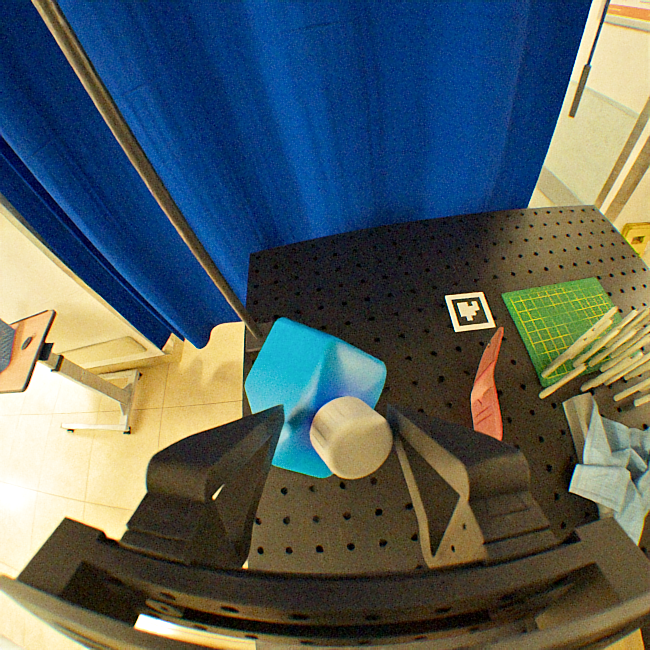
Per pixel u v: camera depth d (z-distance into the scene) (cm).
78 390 167.7
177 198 77.8
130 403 144.7
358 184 80.3
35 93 41.1
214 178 73.8
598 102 81.5
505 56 43.6
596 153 95.4
